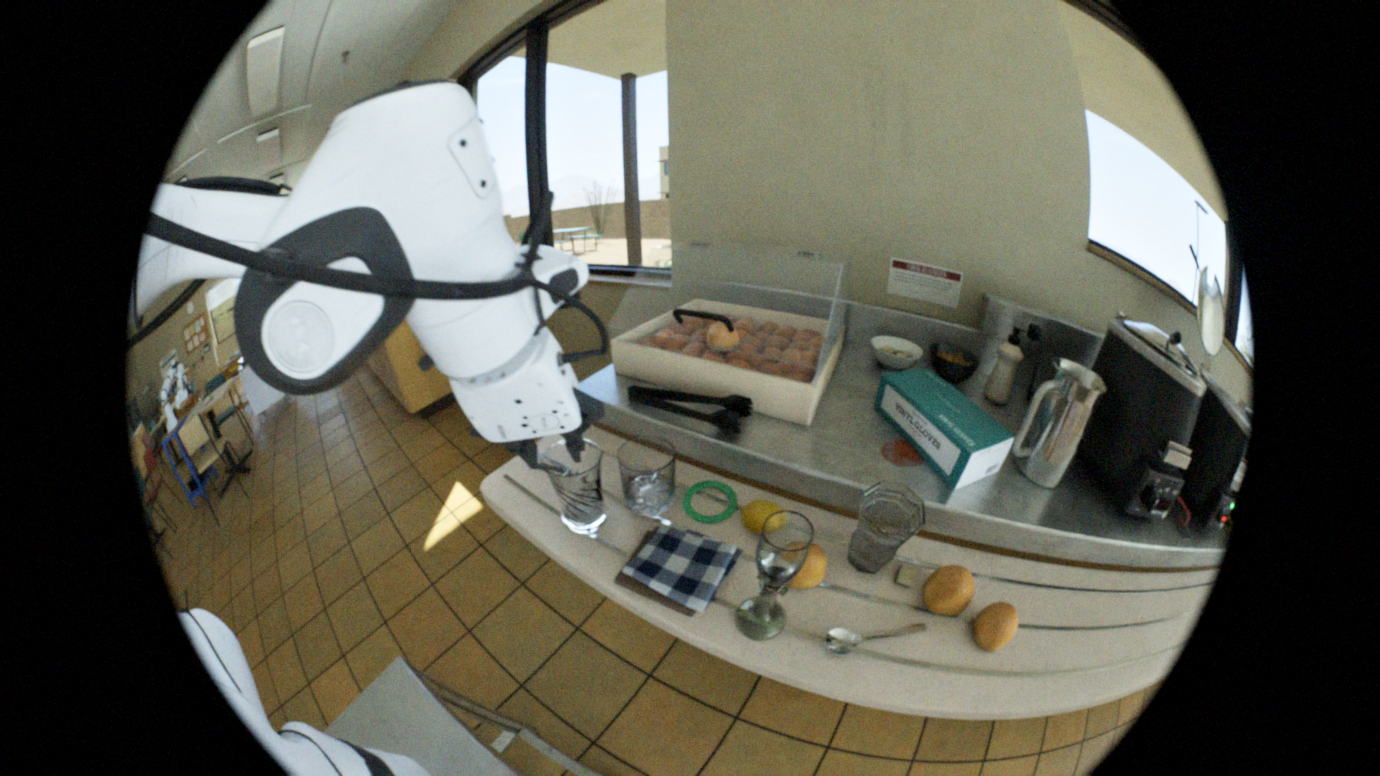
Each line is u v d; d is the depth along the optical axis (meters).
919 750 0.454
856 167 0.720
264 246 0.062
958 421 0.431
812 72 0.645
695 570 0.389
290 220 0.069
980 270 0.654
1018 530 0.315
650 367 0.689
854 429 0.549
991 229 0.595
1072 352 0.509
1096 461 0.322
